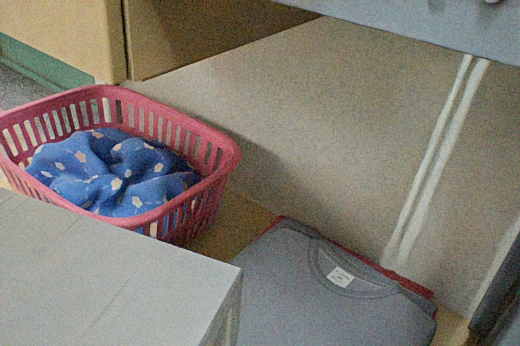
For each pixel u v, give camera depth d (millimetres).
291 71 813
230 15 454
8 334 200
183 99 1029
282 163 922
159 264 240
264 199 1001
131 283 228
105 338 202
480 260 739
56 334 202
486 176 675
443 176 717
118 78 376
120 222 661
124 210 795
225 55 895
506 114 622
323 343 635
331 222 906
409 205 778
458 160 691
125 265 238
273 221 887
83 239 251
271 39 811
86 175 886
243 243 888
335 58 748
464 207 717
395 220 809
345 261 787
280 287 715
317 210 916
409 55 671
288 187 939
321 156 852
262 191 994
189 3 403
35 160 890
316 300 697
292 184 929
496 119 633
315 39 756
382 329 664
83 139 855
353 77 742
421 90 682
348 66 740
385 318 681
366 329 662
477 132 657
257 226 932
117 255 243
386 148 759
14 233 251
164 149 902
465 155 682
